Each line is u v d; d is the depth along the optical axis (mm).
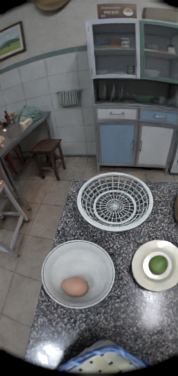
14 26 830
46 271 234
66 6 721
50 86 1443
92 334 159
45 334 155
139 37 710
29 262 987
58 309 198
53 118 1761
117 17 630
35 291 800
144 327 159
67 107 1639
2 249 935
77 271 259
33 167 2034
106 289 204
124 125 1334
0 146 1000
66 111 1679
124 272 255
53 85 1434
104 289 209
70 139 1972
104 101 1322
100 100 1384
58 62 1220
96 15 796
